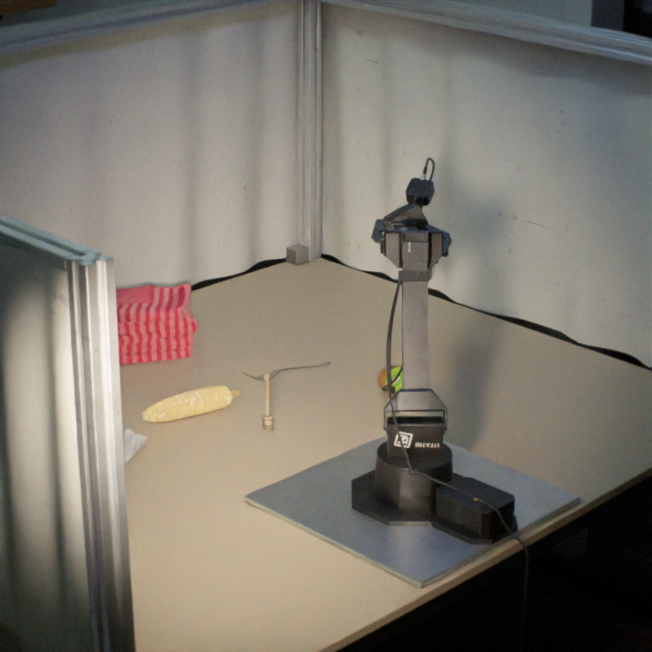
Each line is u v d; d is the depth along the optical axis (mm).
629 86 3046
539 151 3254
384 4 3376
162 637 2242
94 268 1745
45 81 3134
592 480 2710
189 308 3461
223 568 2429
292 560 2454
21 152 3149
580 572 3375
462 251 3454
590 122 3125
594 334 3266
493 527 2486
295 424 2916
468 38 3294
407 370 2576
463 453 2783
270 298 3521
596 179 3156
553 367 3171
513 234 3364
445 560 2435
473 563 2448
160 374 3124
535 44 3182
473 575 2444
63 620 1944
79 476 1861
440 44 3371
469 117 3345
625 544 3928
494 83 3279
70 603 1888
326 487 2661
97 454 1821
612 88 3077
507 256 3387
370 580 2399
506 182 3333
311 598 2349
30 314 1809
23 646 2010
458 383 3095
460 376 3127
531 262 3356
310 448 2824
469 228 3423
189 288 3291
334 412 2966
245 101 3548
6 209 3172
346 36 3548
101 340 1792
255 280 3628
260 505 2604
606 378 3120
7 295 1818
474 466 2736
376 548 2469
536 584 3751
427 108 3451
